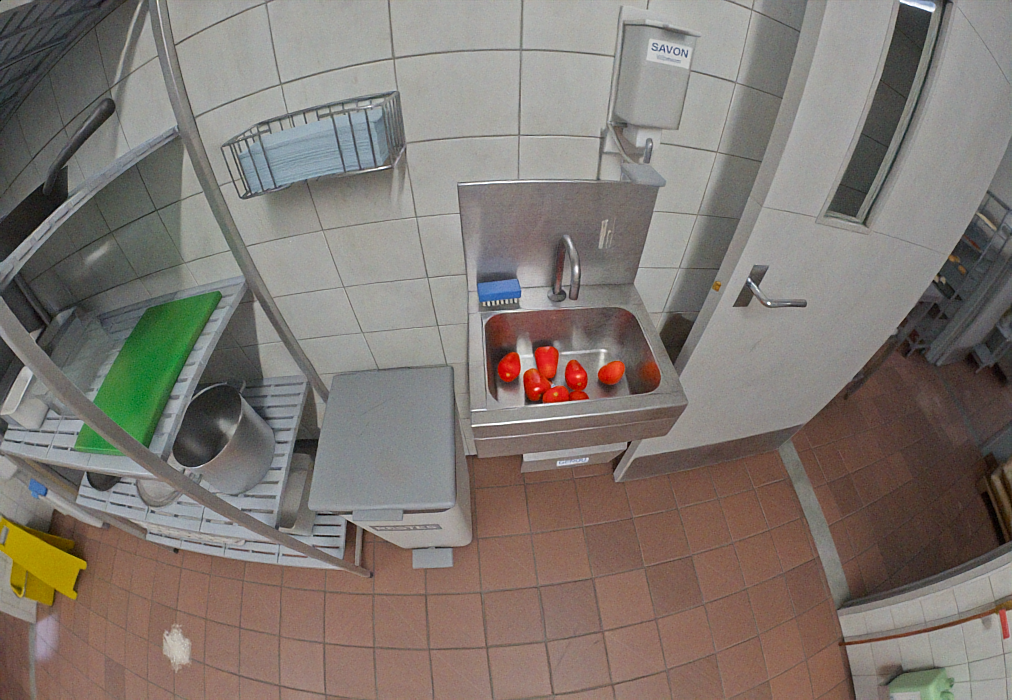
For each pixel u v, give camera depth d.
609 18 0.397
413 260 0.727
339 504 0.696
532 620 1.074
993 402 1.694
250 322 0.767
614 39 0.426
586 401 0.624
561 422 0.610
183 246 0.555
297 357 0.859
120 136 0.314
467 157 0.572
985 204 1.111
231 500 0.688
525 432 0.622
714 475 1.439
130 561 0.908
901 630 0.630
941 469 1.348
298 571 1.100
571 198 0.649
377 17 0.353
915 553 1.061
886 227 0.515
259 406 0.874
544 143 0.569
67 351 0.443
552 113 0.526
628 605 1.106
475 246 0.709
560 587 1.152
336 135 0.395
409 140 0.529
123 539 0.961
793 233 0.531
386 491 0.726
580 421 0.616
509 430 0.609
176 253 0.560
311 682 0.832
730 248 0.594
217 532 0.629
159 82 0.286
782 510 1.314
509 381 0.795
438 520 0.855
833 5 0.211
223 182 0.487
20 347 0.121
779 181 0.448
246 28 0.293
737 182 0.649
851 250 0.566
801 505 1.321
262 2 0.270
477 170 0.595
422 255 0.722
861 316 0.755
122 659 0.577
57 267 0.416
